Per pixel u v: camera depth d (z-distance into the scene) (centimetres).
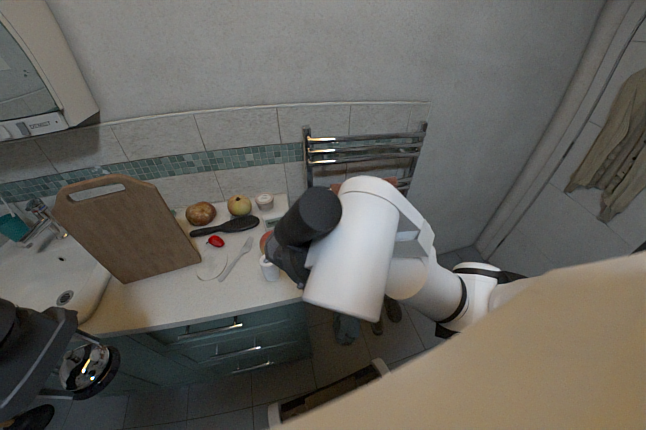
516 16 66.7
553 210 116.9
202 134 65.6
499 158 117.4
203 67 54.9
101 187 65.0
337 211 16.1
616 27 67.6
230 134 68.3
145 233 48.5
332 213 15.8
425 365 6.9
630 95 67.7
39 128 39.4
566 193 108.3
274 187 86.8
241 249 66.4
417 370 6.8
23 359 16.4
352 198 18.6
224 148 70.7
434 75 75.3
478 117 93.8
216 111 62.5
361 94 73.1
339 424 5.3
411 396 5.7
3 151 46.9
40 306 54.0
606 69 75.8
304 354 101.8
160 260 55.0
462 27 66.0
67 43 39.9
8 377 15.2
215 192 80.3
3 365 15.0
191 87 57.1
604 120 83.5
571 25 72.9
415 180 109.1
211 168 73.9
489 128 100.1
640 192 73.4
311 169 77.7
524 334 6.5
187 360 71.3
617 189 80.8
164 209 47.3
